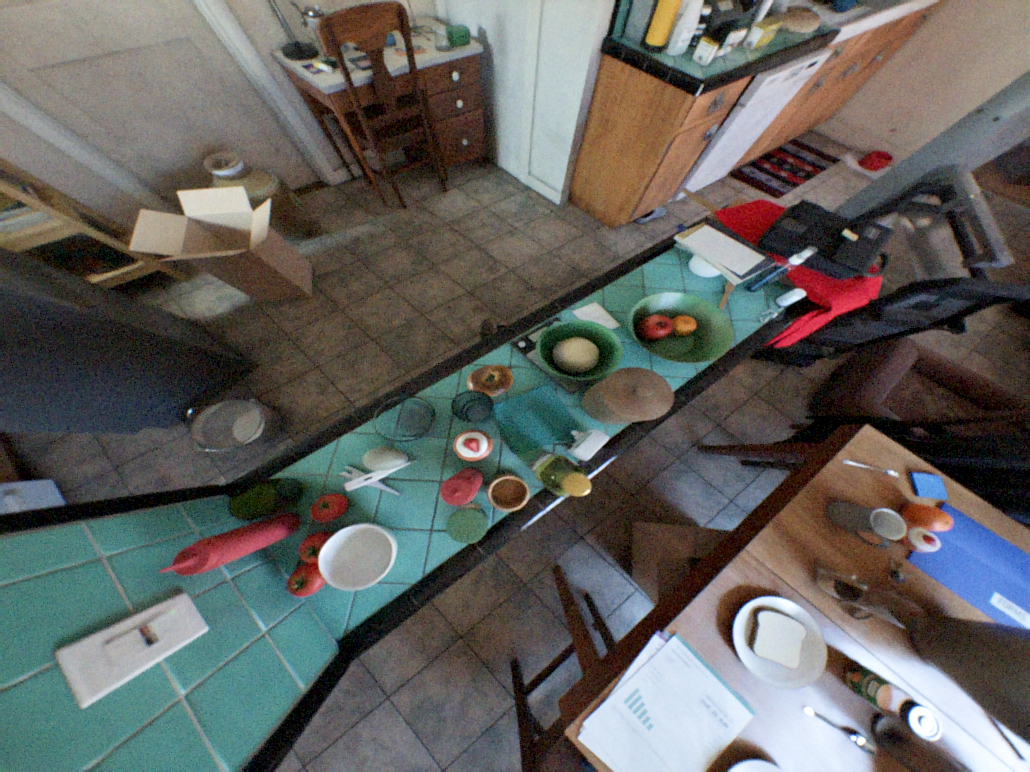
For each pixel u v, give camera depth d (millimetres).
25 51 1159
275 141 1811
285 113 1668
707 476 1468
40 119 1259
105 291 1249
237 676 355
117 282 1585
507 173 2267
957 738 588
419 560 528
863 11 1553
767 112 1673
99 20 1190
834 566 695
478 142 2053
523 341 687
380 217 2036
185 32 1322
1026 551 726
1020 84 901
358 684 1119
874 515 698
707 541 935
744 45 1324
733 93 1392
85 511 372
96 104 1355
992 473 822
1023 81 895
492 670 1152
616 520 1374
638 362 699
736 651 626
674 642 625
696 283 799
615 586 1275
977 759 578
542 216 2110
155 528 418
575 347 606
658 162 1555
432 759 1053
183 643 339
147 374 1185
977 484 846
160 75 1386
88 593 319
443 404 640
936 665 602
